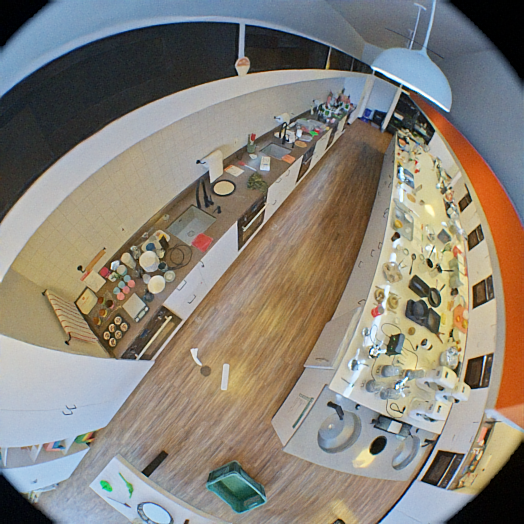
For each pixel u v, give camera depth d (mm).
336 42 2255
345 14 1394
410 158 2870
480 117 518
